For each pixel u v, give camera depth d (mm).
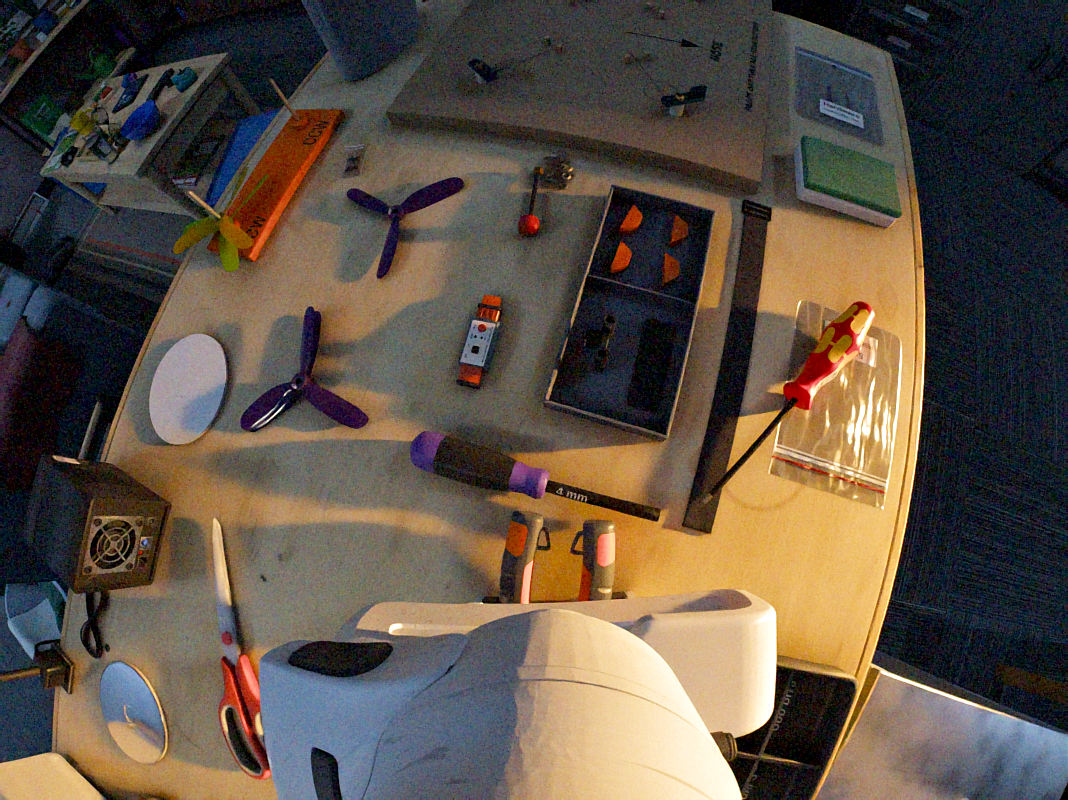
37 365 734
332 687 88
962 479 982
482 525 275
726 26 350
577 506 272
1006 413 1004
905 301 281
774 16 377
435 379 302
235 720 253
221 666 255
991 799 243
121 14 1747
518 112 336
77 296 1543
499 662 83
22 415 718
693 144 311
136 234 1568
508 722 61
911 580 939
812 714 217
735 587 249
